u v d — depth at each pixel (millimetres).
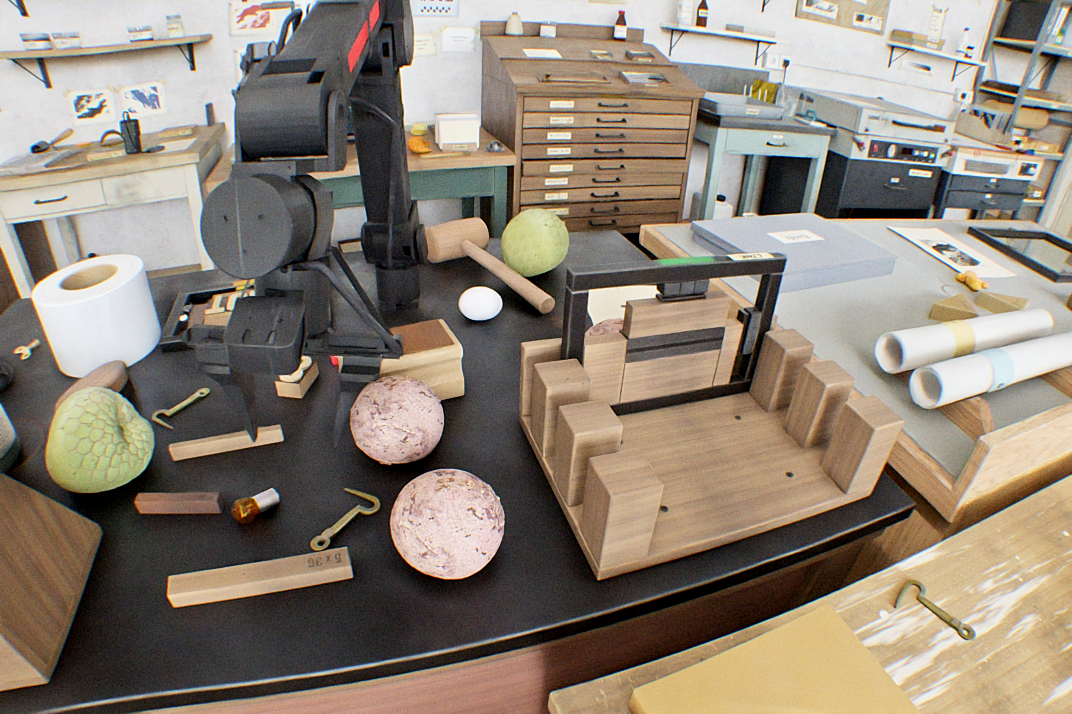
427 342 632
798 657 345
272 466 549
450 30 2474
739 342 626
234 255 336
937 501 581
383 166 669
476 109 2714
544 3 2532
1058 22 3077
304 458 563
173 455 537
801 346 604
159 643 373
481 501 440
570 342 554
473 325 798
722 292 596
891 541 674
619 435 484
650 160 2459
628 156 2448
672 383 624
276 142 374
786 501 525
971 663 384
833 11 2941
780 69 3026
